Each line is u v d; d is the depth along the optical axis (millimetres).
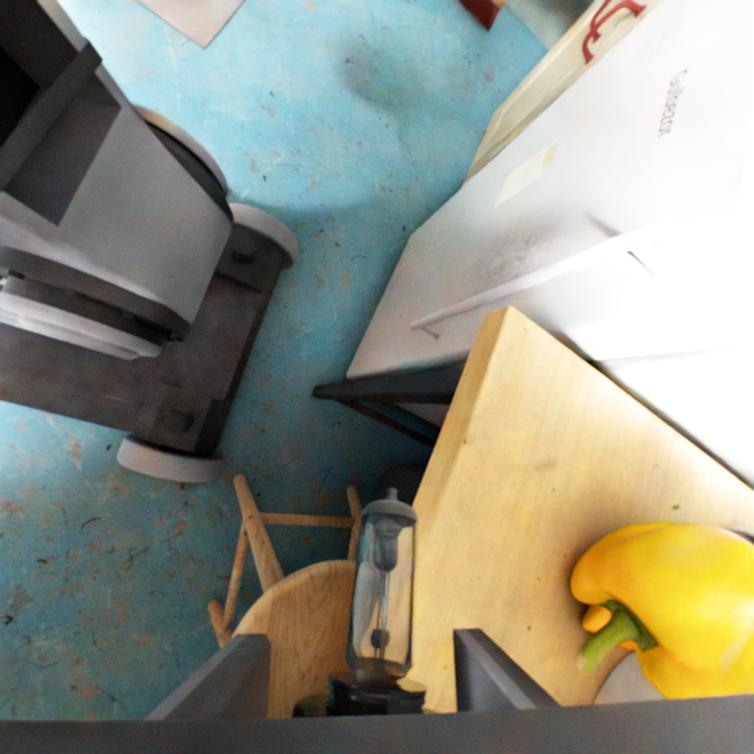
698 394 277
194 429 615
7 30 156
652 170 283
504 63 1294
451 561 192
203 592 784
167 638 750
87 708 684
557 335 297
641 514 264
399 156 1073
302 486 891
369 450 971
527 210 447
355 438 957
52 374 570
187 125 832
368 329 920
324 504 911
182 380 630
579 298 291
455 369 314
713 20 298
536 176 462
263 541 573
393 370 633
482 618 198
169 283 253
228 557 811
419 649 181
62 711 668
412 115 1103
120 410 606
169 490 771
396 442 1006
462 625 193
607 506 248
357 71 1032
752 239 193
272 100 921
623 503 256
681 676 164
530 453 221
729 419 292
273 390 877
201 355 645
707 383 258
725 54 268
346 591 469
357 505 812
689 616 157
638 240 214
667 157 274
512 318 222
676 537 188
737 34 266
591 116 413
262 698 73
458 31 1210
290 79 945
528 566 215
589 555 218
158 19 818
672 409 320
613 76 410
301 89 957
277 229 717
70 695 675
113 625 712
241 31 898
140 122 202
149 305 244
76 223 182
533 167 483
